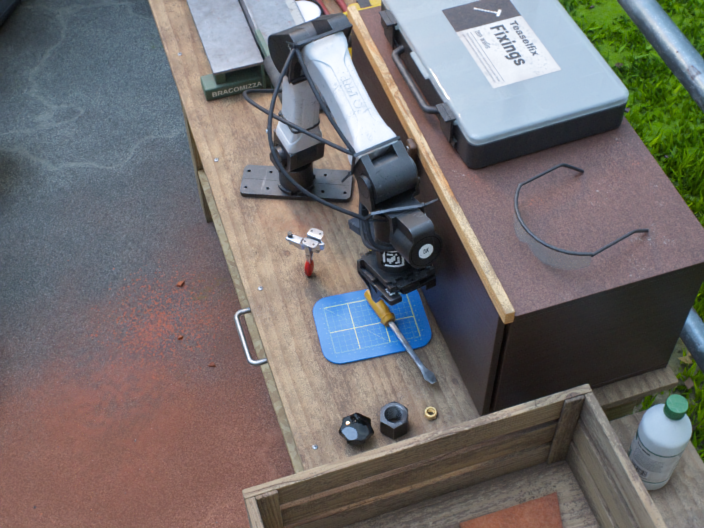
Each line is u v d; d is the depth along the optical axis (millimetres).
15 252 2871
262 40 1936
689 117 6650
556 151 1493
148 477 2444
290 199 1842
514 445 1475
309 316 1686
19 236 2906
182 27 2138
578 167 1473
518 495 1526
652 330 1504
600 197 1438
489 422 1393
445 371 1618
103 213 2953
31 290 2789
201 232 2904
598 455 1434
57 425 2534
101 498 2413
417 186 1460
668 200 1432
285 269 1746
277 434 2508
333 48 1443
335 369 1623
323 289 1719
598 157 1485
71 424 2535
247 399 2570
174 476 2444
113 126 3170
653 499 1535
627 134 1512
